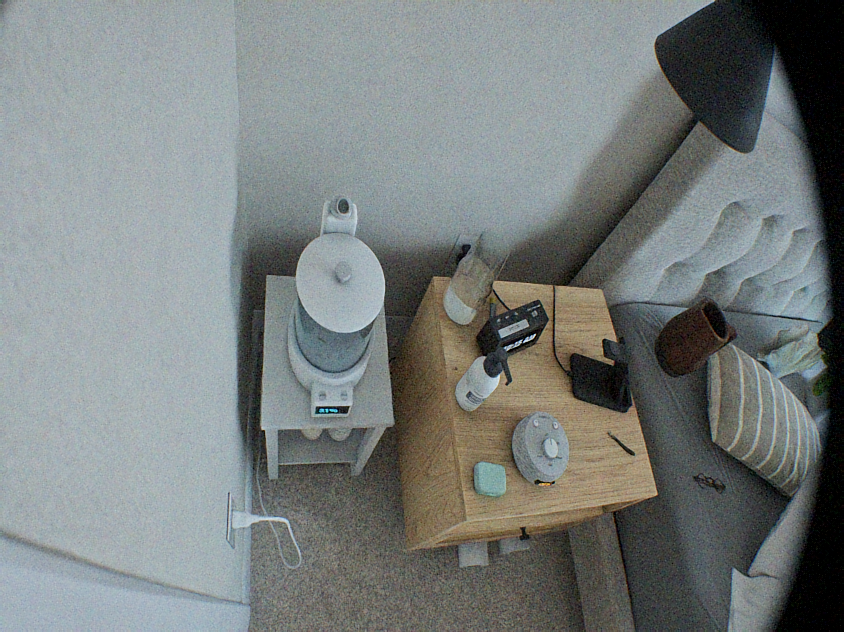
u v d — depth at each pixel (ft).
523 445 2.578
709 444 3.435
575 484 2.735
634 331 3.726
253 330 4.215
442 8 2.222
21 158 0.427
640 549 3.406
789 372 3.839
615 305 4.014
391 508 4.144
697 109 1.440
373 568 3.894
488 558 4.166
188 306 1.364
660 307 3.970
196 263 1.475
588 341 3.234
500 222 3.630
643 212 3.218
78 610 0.481
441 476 2.891
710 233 3.319
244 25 2.185
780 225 3.296
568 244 3.950
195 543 1.494
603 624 3.496
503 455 2.699
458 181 3.224
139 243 0.868
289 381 2.945
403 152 2.966
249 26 2.193
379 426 3.006
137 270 0.861
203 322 1.633
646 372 3.581
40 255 0.483
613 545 3.588
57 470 0.531
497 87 2.627
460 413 2.744
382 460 4.307
